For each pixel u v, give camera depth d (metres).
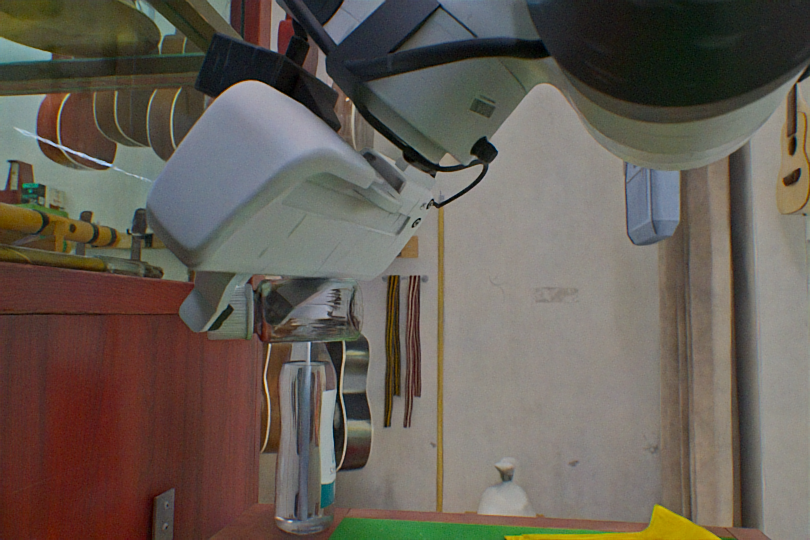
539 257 2.565
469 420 2.554
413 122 0.291
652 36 0.180
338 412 2.266
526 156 2.603
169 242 0.256
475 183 0.417
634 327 2.495
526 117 2.616
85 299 0.441
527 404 2.528
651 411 2.463
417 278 2.554
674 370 2.239
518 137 2.614
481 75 0.288
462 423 2.556
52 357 0.414
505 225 2.594
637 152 0.281
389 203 0.322
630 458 2.460
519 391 2.536
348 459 2.226
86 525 0.449
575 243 2.550
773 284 1.895
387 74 0.266
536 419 2.519
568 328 2.529
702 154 0.275
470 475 2.537
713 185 1.920
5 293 0.369
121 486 0.491
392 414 2.597
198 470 0.618
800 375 1.866
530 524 0.593
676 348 2.243
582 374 2.508
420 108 0.288
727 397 1.876
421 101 0.287
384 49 0.281
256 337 0.768
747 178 1.962
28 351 0.393
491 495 2.254
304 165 0.249
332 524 0.588
